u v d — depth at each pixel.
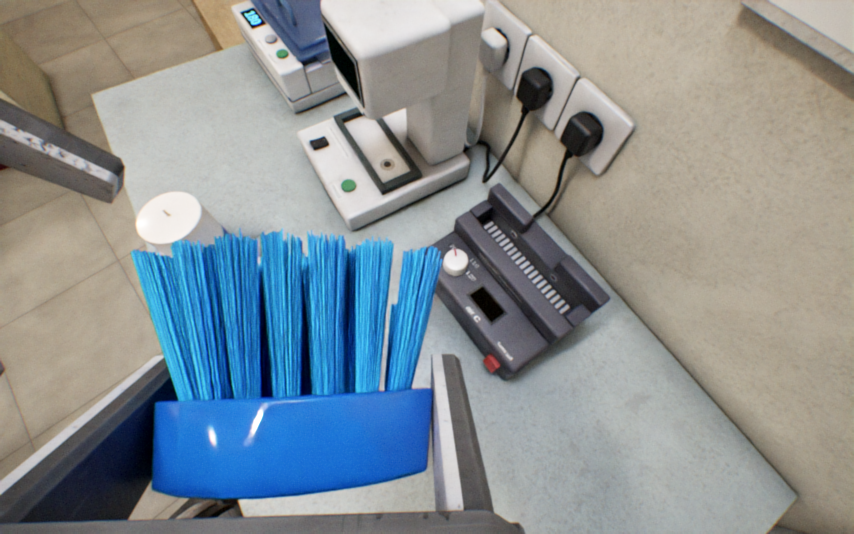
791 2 0.242
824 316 0.325
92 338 1.335
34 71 1.773
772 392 0.406
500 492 0.432
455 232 0.499
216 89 0.697
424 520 0.055
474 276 0.472
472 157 0.645
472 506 0.069
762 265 0.349
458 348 0.502
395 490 0.430
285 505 0.420
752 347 0.400
